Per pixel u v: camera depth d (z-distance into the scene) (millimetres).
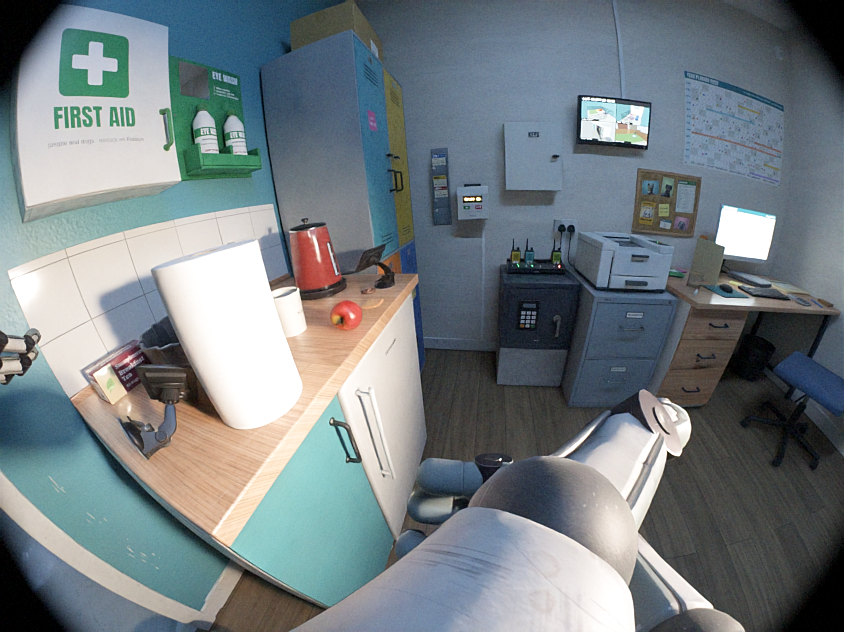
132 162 339
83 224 326
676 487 811
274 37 736
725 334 930
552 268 1422
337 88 719
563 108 1227
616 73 1043
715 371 1019
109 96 244
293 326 545
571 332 1396
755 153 925
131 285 455
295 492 335
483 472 80
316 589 340
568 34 1009
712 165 1083
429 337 2103
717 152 1036
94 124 238
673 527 666
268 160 886
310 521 360
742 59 676
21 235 192
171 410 279
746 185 1041
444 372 1830
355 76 696
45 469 209
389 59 1287
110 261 397
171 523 482
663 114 1064
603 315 1132
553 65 1123
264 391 304
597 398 1335
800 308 709
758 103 765
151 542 403
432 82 1316
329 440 437
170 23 349
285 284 963
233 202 760
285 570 282
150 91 324
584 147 1296
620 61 990
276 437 295
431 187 1612
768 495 565
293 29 720
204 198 648
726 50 700
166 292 218
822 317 735
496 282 1795
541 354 1501
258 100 767
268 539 266
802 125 619
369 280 901
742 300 871
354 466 526
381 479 666
